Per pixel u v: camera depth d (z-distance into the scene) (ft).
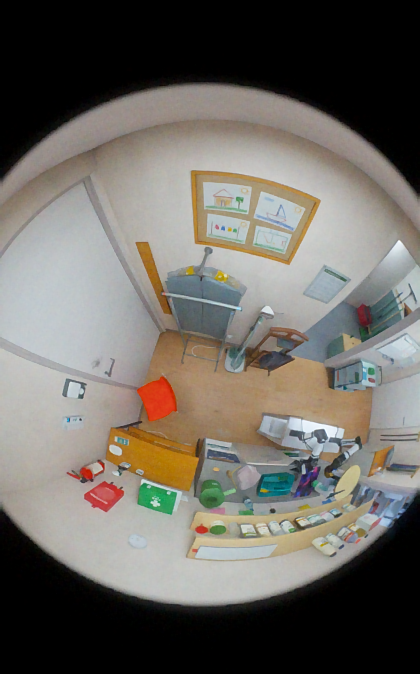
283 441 4.193
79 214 1.773
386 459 2.820
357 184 0.661
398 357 3.778
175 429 6.864
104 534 0.958
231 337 7.345
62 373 2.364
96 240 2.583
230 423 6.959
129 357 5.690
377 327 7.445
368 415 6.459
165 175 1.635
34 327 1.720
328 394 7.226
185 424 6.953
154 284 4.822
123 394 5.159
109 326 4.115
